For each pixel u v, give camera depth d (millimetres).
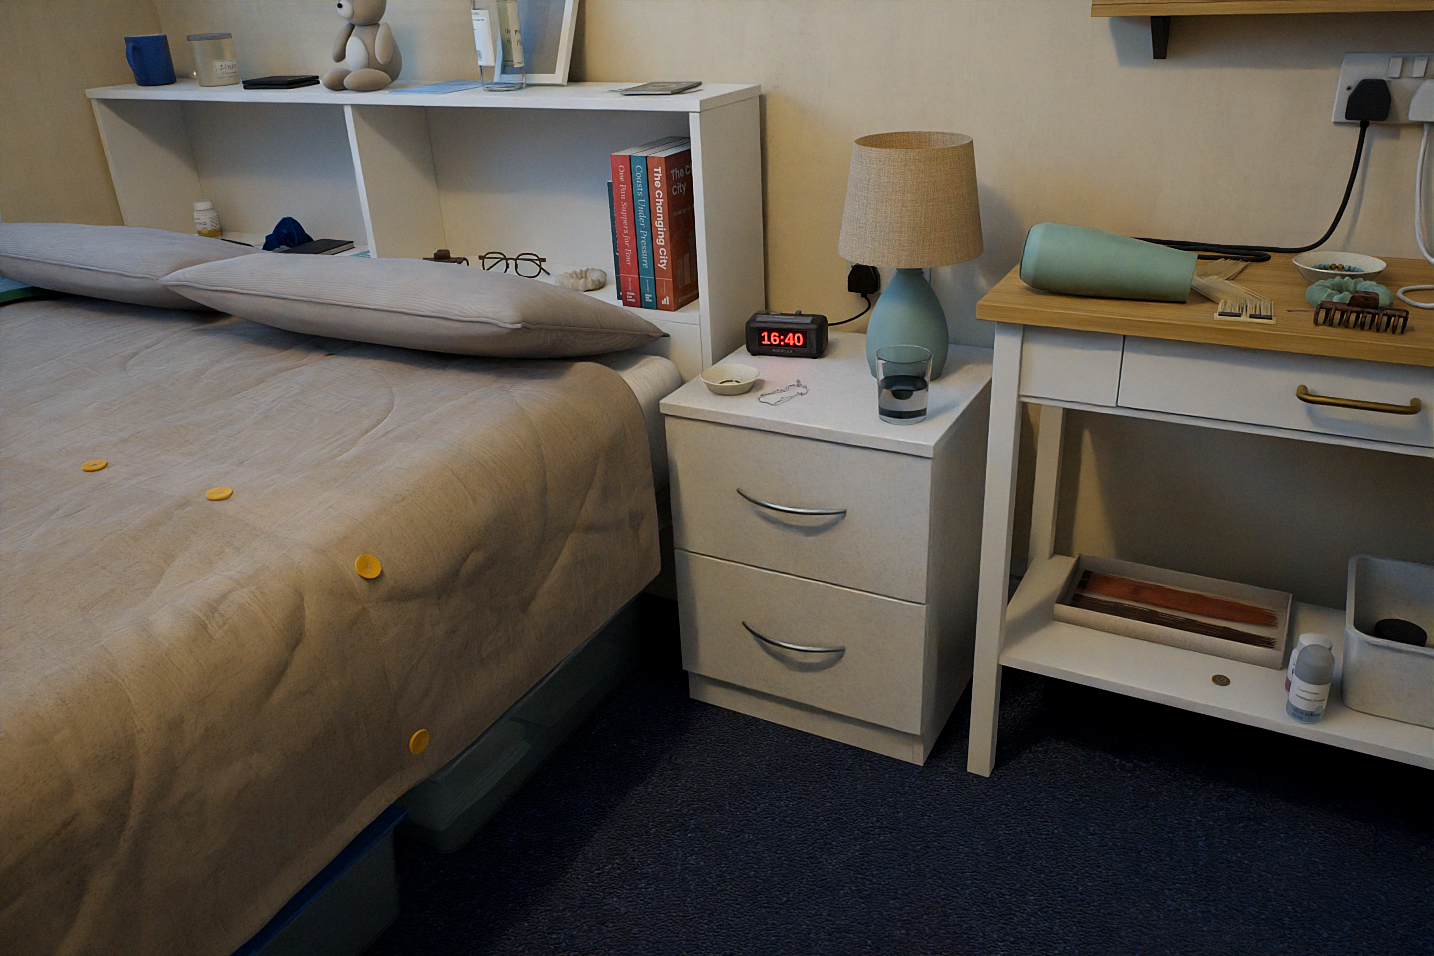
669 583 2042
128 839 927
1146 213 1604
